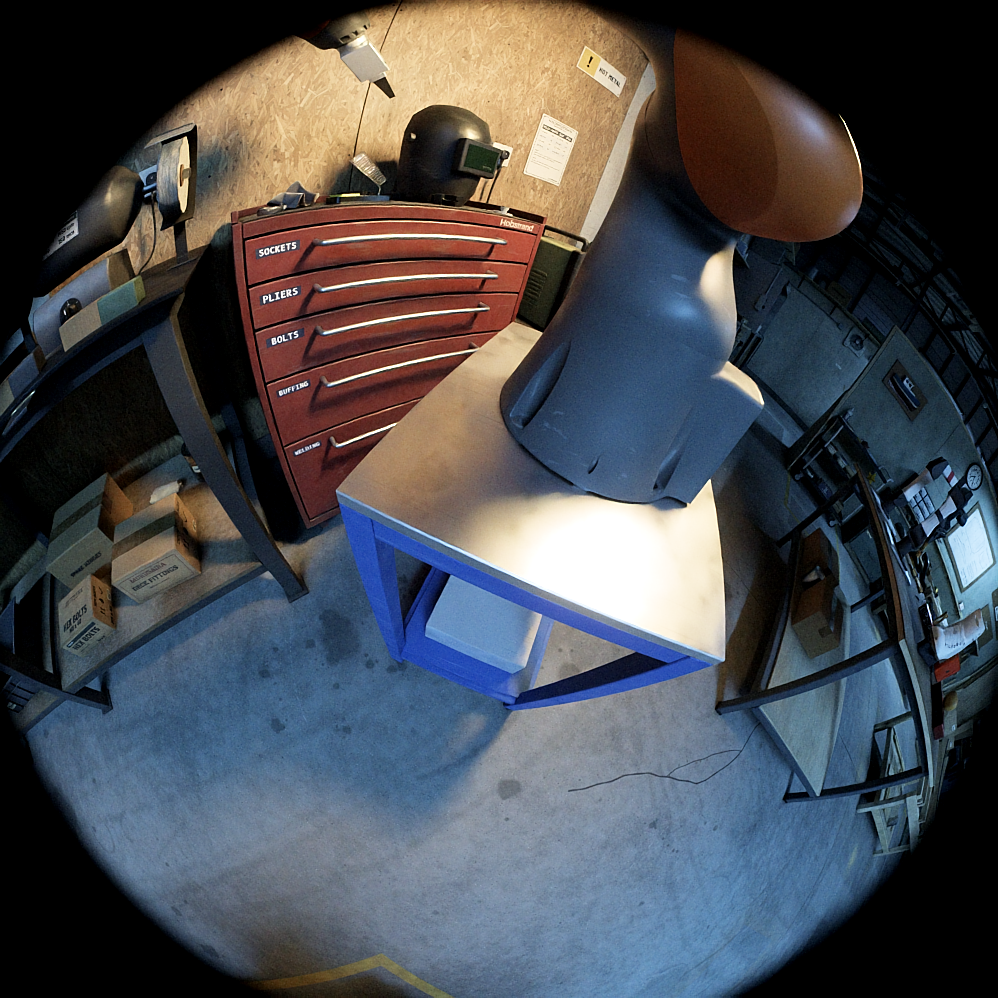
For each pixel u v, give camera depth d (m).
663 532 0.300
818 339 3.079
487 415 0.332
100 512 0.377
